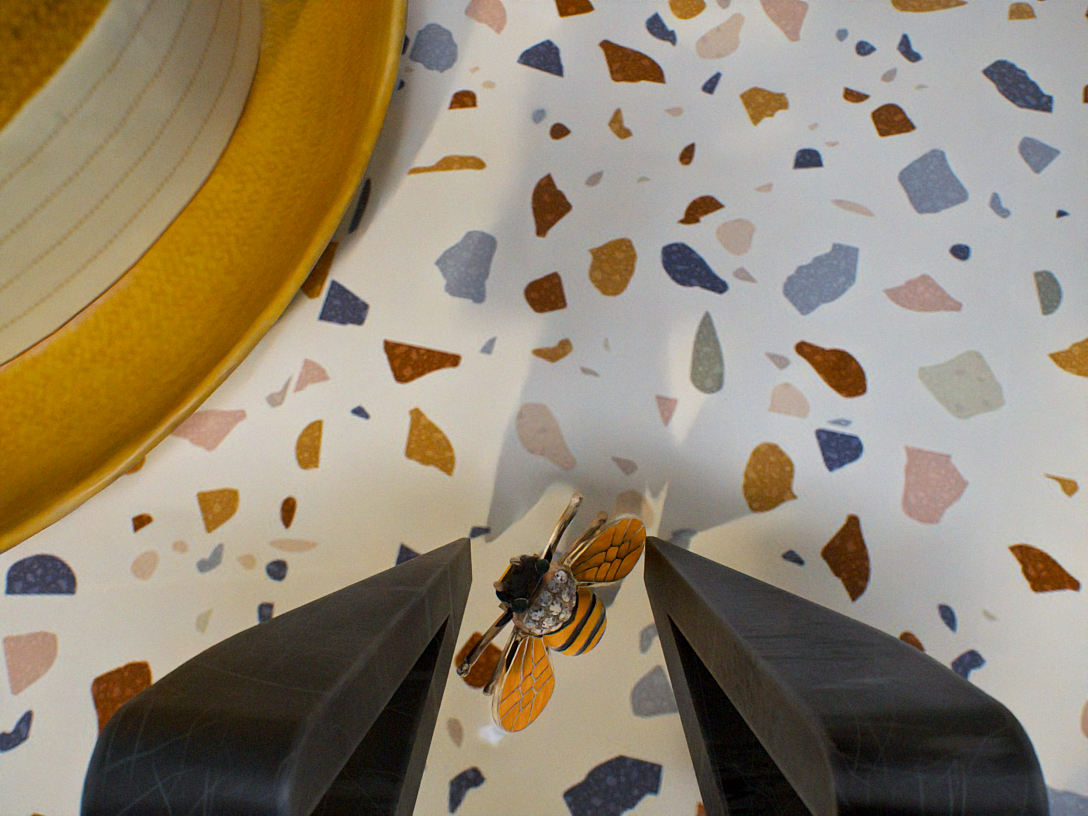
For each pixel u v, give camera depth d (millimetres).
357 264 172
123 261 165
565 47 188
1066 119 177
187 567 152
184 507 156
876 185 173
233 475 158
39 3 130
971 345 161
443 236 173
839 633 89
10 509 147
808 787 70
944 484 152
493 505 154
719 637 97
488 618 147
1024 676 140
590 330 165
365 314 168
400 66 188
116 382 162
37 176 142
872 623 144
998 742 66
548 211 174
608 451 156
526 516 153
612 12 191
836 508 151
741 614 97
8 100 132
